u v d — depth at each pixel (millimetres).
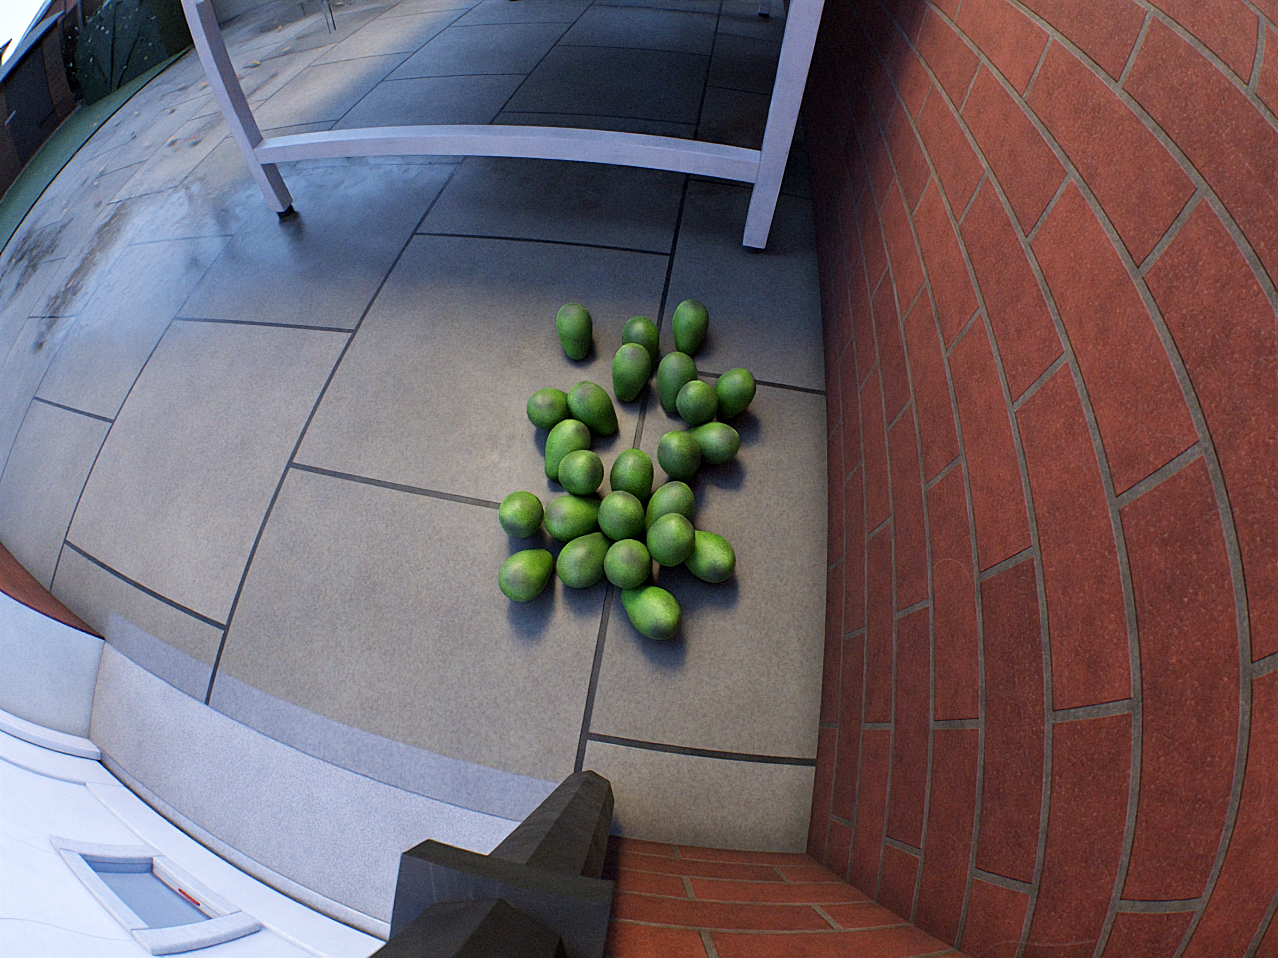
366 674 644
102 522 707
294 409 845
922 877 309
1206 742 122
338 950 384
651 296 992
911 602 467
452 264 1025
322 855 514
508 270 1018
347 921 466
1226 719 115
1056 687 246
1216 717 122
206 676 610
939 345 484
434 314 957
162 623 638
